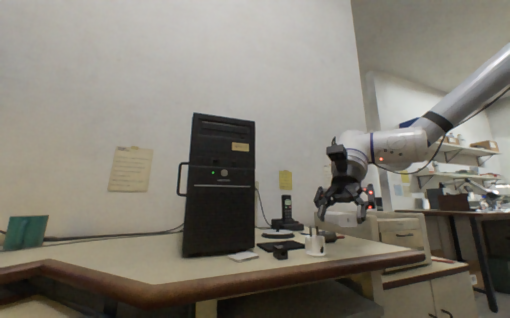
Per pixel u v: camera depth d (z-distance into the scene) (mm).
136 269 383
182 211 904
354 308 476
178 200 907
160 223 863
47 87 815
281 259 438
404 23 1996
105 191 815
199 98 1042
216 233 476
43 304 425
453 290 797
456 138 2652
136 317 770
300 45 1390
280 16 1376
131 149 879
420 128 501
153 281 325
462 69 2700
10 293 664
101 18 945
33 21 843
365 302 504
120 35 961
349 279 790
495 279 1921
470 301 821
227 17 1212
